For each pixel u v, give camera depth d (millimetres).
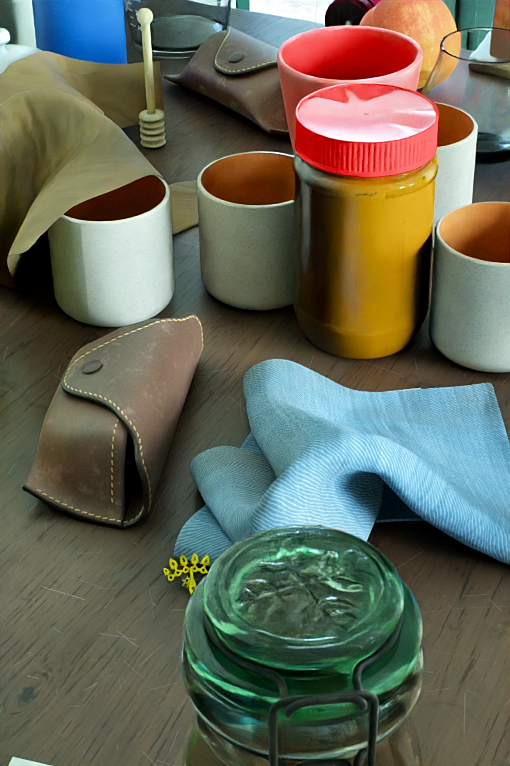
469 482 792
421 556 768
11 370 918
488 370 897
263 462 812
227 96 1197
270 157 982
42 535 788
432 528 786
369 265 872
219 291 964
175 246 1042
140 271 930
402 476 727
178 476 827
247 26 1383
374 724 456
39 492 801
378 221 856
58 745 668
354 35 1121
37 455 815
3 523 797
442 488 737
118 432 789
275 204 920
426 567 761
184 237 1053
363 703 444
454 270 871
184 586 747
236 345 936
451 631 723
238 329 952
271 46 1216
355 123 852
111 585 755
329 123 852
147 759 660
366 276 876
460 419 861
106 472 791
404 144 834
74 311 949
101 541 783
